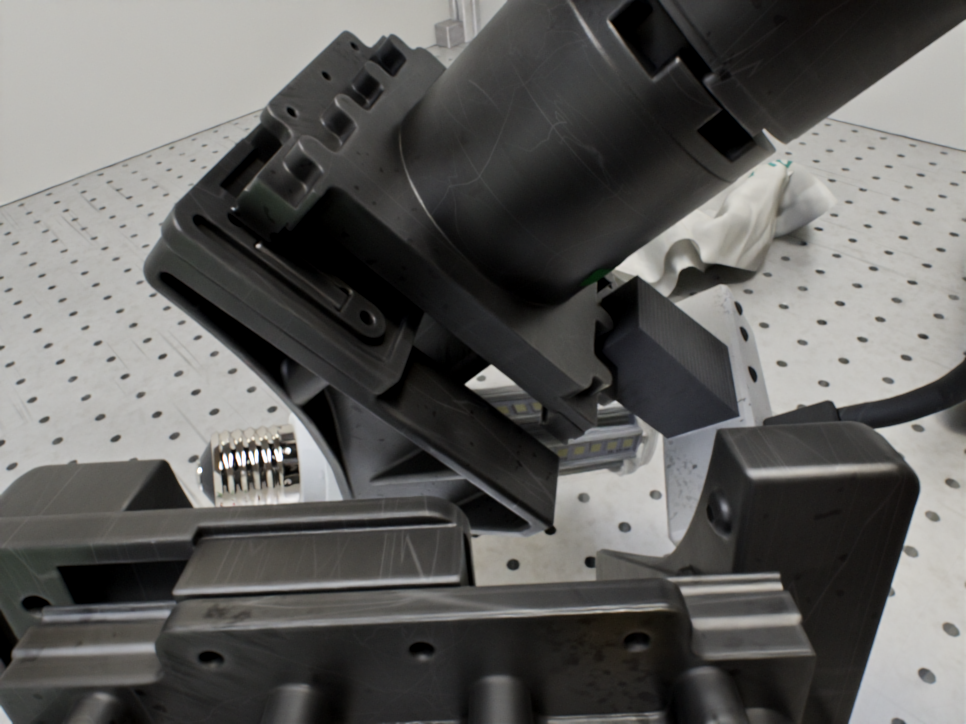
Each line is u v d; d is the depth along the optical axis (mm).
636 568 132
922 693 251
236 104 740
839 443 79
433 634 60
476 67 124
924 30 100
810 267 457
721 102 106
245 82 736
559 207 122
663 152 113
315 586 65
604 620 59
